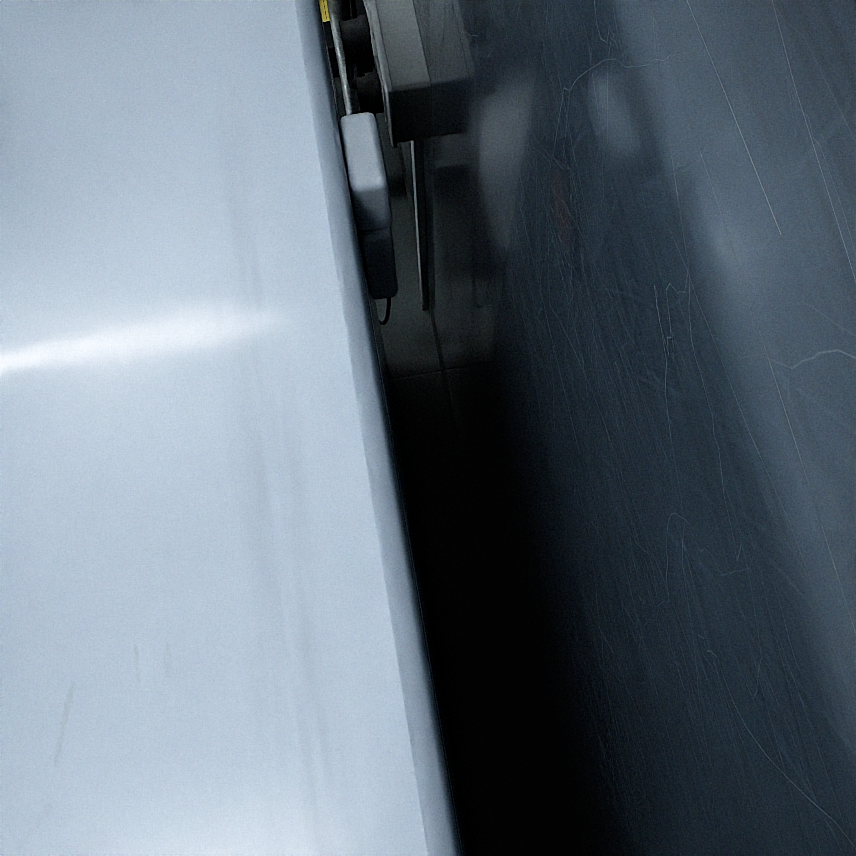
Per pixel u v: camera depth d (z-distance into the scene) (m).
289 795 0.332
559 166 0.310
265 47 0.454
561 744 0.604
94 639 0.353
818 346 0.145
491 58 0.409
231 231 0.416
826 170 0.133
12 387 0.391
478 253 0.592
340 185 0.428
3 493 0.374
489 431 0.730
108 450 0.380
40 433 0.383
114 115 0.441
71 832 0.329
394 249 1.382
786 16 0.136
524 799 1.099
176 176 0.428
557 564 0.479
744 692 0.211
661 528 0.260
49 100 0.445
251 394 0.388
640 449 0.268
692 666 0.252
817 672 0.167
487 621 1.186
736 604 0.206
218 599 0.358
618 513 0.312
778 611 0.182
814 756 0.175
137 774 0.336
